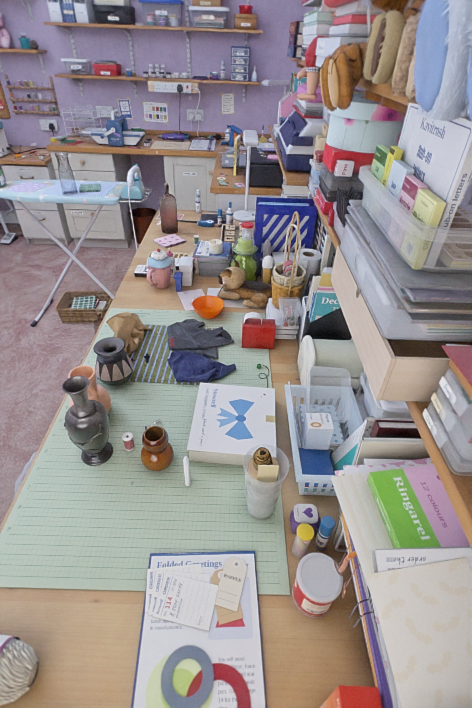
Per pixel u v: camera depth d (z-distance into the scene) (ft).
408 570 1.487
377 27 2.061
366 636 1.834
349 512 1.908
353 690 1.567
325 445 3.064
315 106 4.370
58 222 11.538
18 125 11.544
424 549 1.518
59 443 3.252
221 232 6.708
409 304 1.439
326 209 3.455
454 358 1.314
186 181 10.663
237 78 10.194
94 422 2.813
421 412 1.626
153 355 4.172
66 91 10.993
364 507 1.922
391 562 1.503
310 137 4.112
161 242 6.456
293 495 2.955
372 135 3.090
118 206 11.092
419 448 2.146
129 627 2.262
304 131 4.138
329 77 2.383
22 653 1.981
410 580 1.473
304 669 2.135
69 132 11.641
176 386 3.828
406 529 1.743
